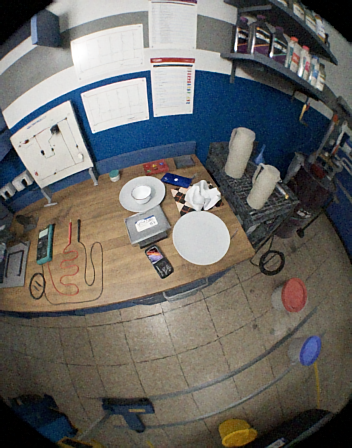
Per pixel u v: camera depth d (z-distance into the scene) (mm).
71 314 888
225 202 642
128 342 988
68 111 390
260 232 1069
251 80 513
